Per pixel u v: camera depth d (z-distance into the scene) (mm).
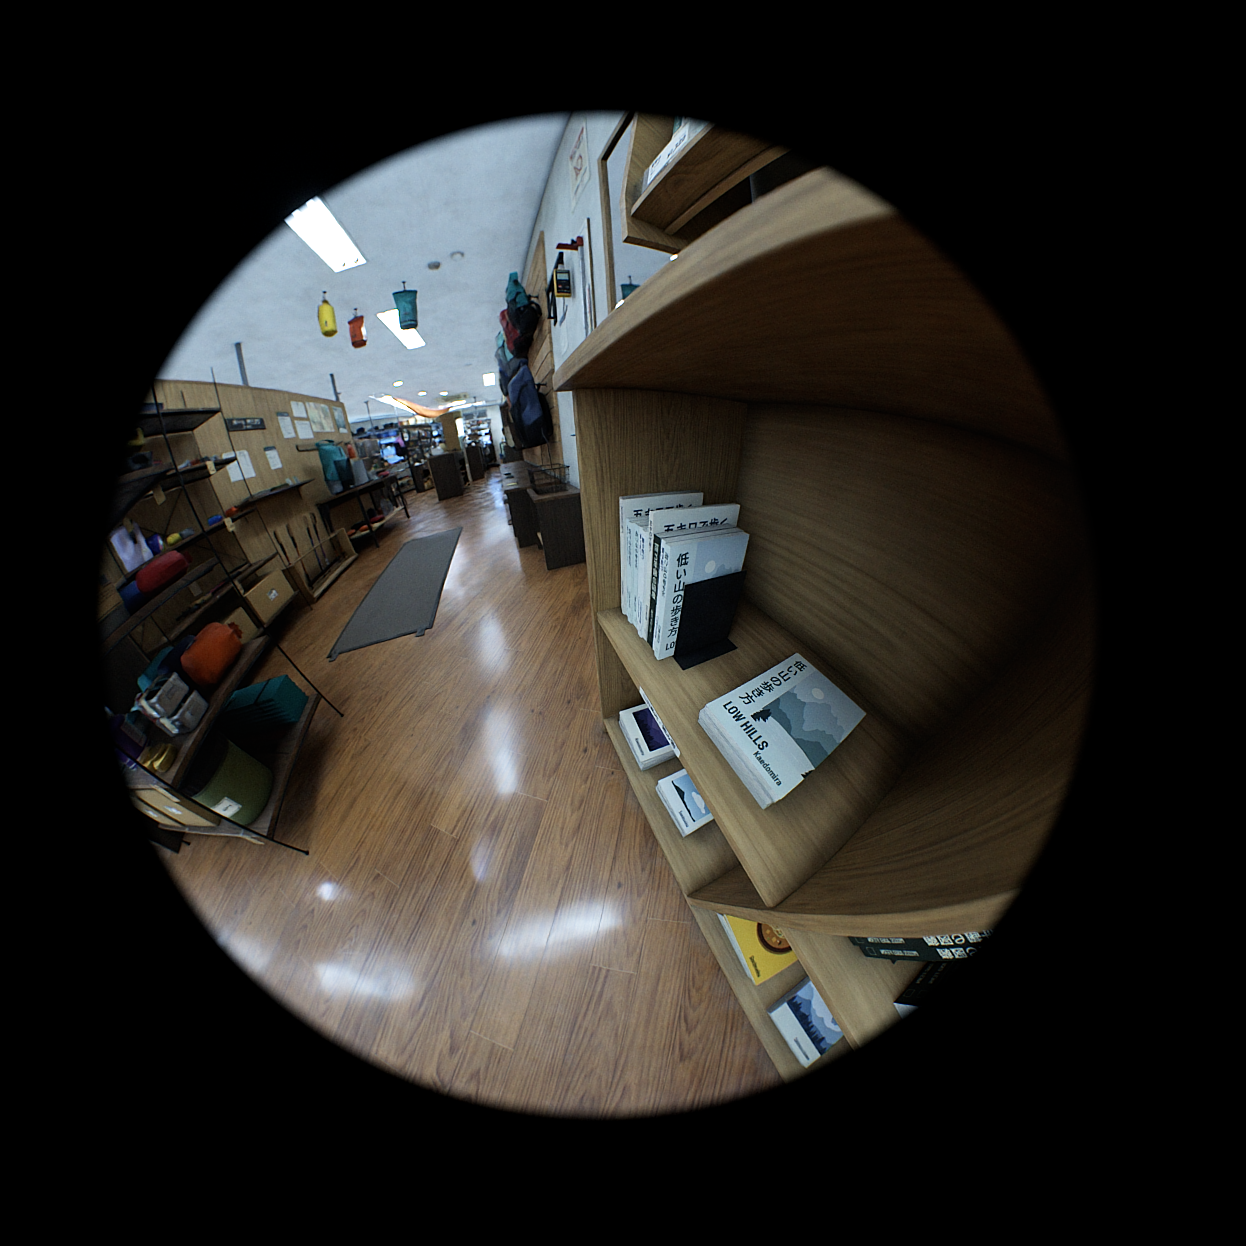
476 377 4498
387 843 485
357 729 771
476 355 3239
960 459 121
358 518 2877
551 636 1166
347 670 1021
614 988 269
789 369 143
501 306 1900
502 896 426
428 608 1408
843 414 224
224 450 786
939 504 158
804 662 319
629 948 337
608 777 673
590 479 360
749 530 458
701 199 100
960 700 160
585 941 353
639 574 392
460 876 452
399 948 282
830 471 275
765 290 54
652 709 338
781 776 208
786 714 262
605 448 340
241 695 508
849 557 287
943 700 181
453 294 1453
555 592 1457
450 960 289
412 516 3694
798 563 375
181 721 202
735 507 341
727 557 324
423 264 927
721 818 215
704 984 255
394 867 438
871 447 210
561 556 1655
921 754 185
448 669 1026
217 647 357
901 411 147
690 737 293
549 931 369
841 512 280
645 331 112
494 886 443
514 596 1451
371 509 2967
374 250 598
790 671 310
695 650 406
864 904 68
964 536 140
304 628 1341
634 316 103
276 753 495
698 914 337
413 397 4649
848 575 295
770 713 266
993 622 123
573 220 506
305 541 1820
